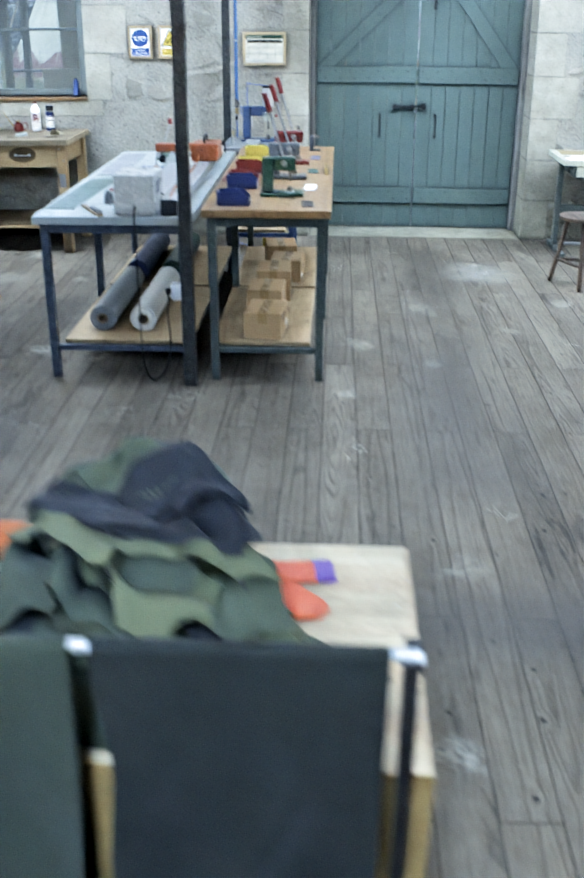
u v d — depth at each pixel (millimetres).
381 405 4857
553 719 2739
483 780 2523
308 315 5553
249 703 1411
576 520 3793
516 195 8401
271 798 1477
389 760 1582
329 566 2109
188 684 1398
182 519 1635
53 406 4834
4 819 1543
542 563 3503
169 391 5021
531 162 7978
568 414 4761
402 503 3919
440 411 4783
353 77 8125
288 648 1375
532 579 3407
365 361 5441
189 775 1470
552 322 6116
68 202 5154
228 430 4572
